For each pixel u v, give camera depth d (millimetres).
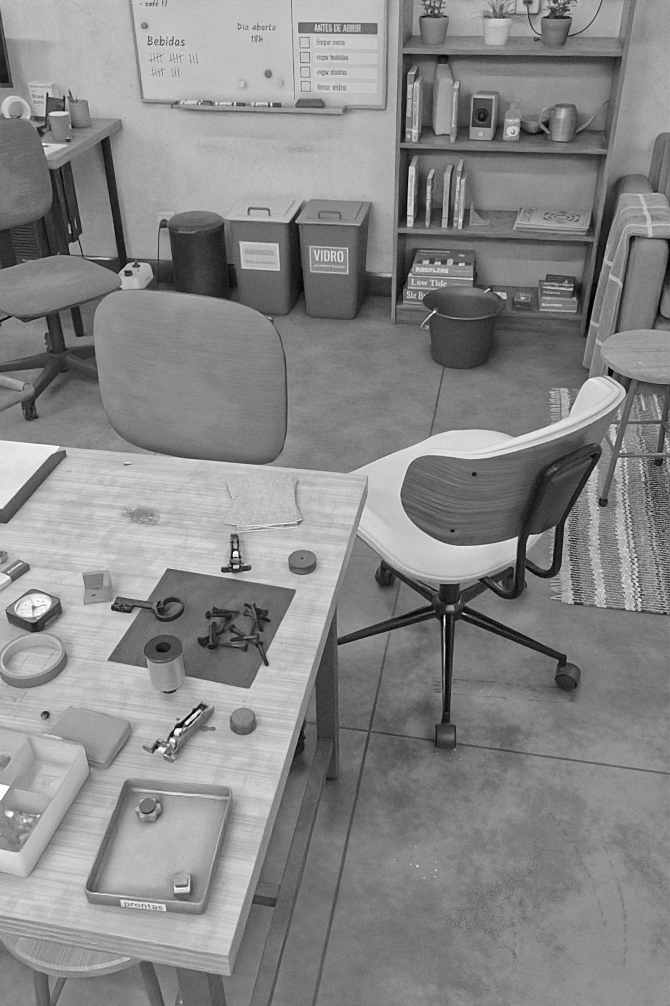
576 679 2214
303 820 1783
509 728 2145
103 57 3920
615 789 2002
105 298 1856
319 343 3862
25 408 3324
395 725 2158
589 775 2033
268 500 1587
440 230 3735
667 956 1700
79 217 4055
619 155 3748
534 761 2066
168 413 1922
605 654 2338
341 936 1740
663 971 1678
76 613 1368
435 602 2257
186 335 1813
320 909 1784
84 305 4229
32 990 1667
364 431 3265
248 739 1167
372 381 3575
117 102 4015
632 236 3179
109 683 1250
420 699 2223
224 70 3838
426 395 3475
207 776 1121
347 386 3544
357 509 1575
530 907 1782
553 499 1788
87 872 1018
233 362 1806
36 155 3371
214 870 1006
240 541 1480
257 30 3728
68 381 3613
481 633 2408
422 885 1823
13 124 3285
